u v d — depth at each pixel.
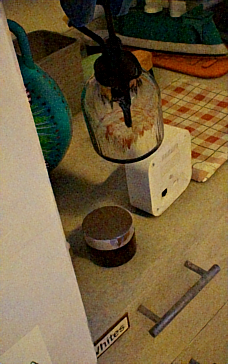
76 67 0.801
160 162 0.564
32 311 0.140
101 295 0.511
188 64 0.942
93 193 0.658
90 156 0.734
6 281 0.127
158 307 0.631
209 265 0.704
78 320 0.159
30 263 0.132
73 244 0.580
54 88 0.595
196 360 0.810
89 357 0.173
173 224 0.587
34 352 0.147
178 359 0.749
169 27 0.947
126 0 0.372
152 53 0.990
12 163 0.115
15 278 0.130
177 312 0.578
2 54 0.102
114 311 0.513
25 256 0.129
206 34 0.912
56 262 0.140
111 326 0.558
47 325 0.148
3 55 0.102
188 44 0.941
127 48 1.025
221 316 0.822
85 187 0.671
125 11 0.383
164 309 0.647
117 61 0.409
